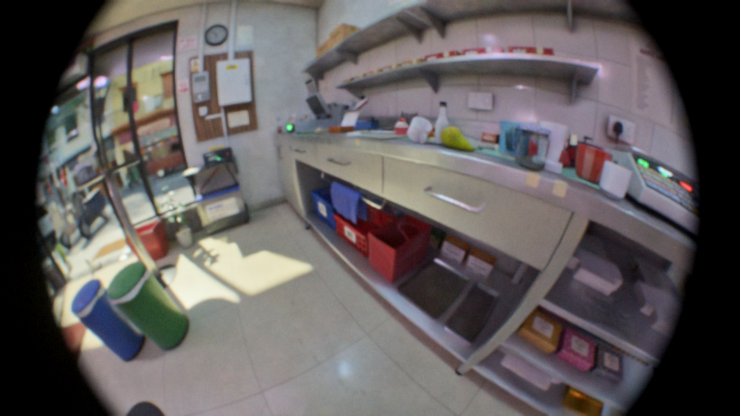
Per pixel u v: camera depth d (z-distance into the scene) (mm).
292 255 1358
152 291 469
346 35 1063
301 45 1632
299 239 1554
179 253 1227
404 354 690
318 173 1620
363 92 1420
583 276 264
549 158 276
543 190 236
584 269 263
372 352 709
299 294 1024
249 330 750
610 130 284
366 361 667
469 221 403
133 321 325
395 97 1186
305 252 1397
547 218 251
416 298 822
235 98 1380
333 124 1567
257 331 755
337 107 1526
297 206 1715
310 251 1410
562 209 223
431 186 467
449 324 669
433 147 447
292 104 1895
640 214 92
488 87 694
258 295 980
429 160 426
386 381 574
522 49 394
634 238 94
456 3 487
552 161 273
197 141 1346
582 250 324
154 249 1038
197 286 943
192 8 653
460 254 991
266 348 677
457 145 411
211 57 1088
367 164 658
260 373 551
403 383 560
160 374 316
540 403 237
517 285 793
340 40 1086
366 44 1108
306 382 555
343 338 777
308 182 1587
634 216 94
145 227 1065
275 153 1991
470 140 523
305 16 1464
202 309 789
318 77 1806
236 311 842
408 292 860
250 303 915
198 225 1585
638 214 93
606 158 173
